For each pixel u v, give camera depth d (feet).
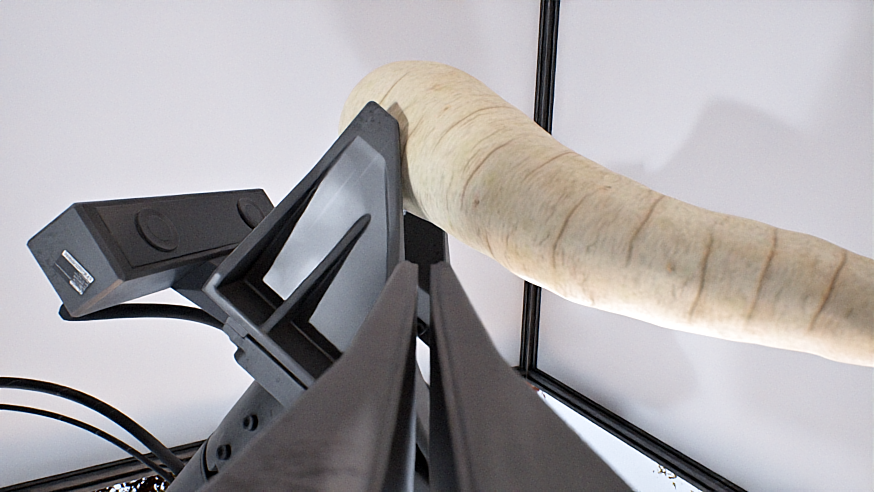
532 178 0.524
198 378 2.343
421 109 0.643
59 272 0.639
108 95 2.001
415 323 0.258
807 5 1.819
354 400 0.186
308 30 2.276
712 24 2.095
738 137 2.051
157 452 1.120
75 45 1.928
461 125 0.600
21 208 1.947
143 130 2.073
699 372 2.273
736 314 0.446
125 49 1.998
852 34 1.722
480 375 0.200
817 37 1.803
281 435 0.170
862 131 1.722
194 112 2.141
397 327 0.231
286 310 0.621
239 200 0.915
